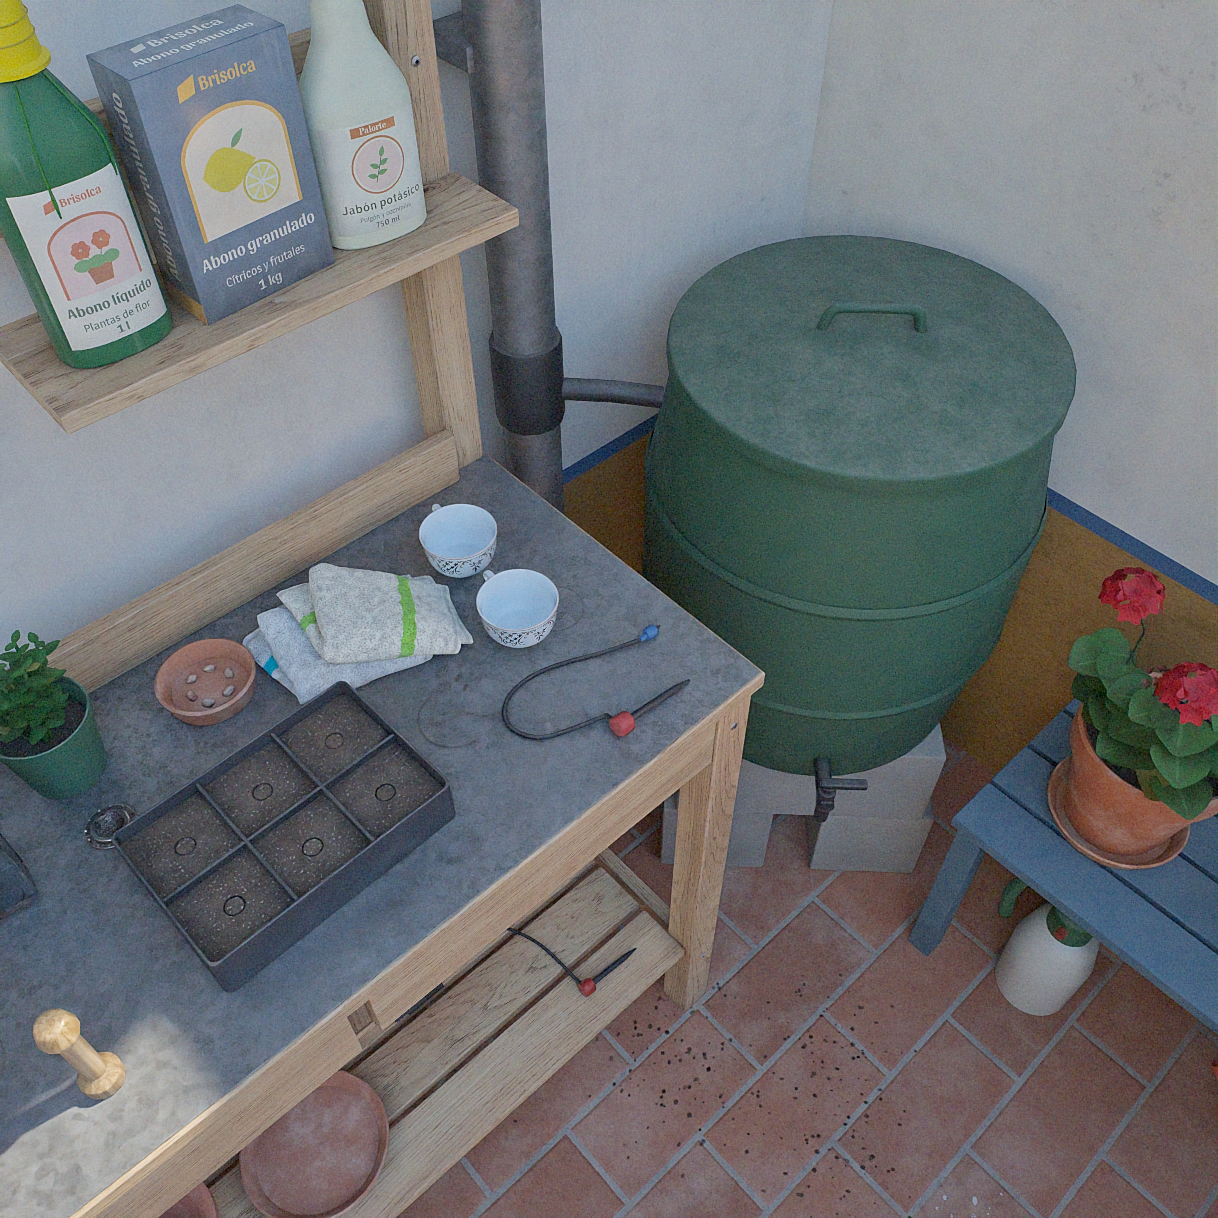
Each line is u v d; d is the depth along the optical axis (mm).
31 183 794
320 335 1231
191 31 850
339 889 979
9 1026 933
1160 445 1478
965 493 1249
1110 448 1538
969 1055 1754
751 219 1648
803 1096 1714
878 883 1947
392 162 987
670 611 1230
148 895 1010
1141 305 1396
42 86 773
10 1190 851
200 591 1182
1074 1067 1742
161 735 1124
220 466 1238
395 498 1308
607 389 1396
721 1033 1777
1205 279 1320
